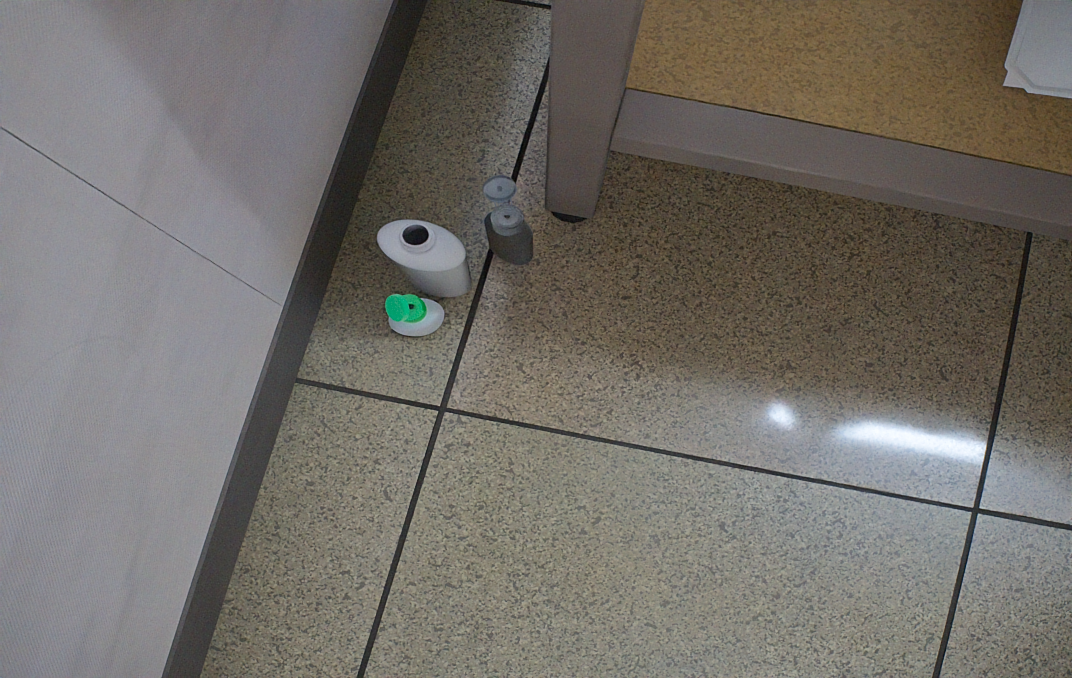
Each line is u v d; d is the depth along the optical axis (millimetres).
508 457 810
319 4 627
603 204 852
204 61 488
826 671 773
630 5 435
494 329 831
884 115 612
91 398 472
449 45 882
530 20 887
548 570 791
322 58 666
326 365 826
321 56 662
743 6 628
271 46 569
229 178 567
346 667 777
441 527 799
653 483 804
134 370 513
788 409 815
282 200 672
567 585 789
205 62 489
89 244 429
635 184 855
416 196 854
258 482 797
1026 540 791
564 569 791
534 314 833
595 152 648
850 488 803
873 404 815
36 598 467
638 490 803
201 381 616
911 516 796
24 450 421
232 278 620
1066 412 812
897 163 606
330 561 794
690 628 781
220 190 559
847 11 626
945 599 783
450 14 889
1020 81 559
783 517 798
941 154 607
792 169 606
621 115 613
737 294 835
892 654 775
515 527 798
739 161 609
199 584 712
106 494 519
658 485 804
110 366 483
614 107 563
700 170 857
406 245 683
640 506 801
